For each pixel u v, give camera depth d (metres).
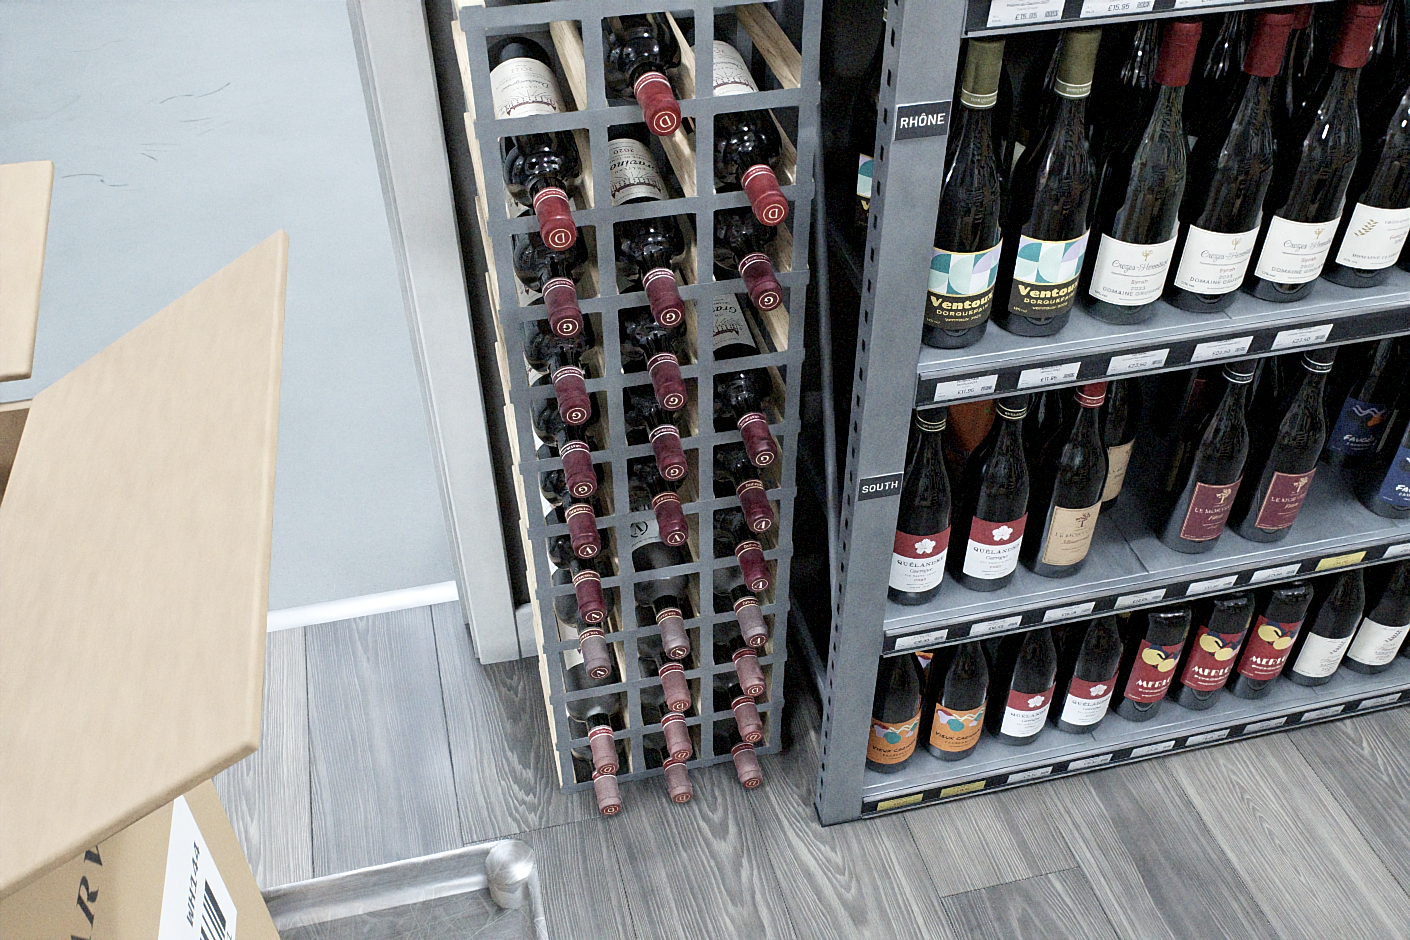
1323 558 1.547
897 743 1.640
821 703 1.799
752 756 1.714
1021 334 1.250
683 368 1.302
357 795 1.722
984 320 1.228
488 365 1.572
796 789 1.727
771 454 1.319
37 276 0.370
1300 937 1.562
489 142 1.096
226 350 0.304
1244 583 1.553
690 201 1.179
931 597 1.473
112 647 0.247
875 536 1.342
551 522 1.475
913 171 1.063
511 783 1.736
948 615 1.464
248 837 1.673
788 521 1.482
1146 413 1.746
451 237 1.430
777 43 1.199
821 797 1.665
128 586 0.258
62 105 3.353
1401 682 1.802
